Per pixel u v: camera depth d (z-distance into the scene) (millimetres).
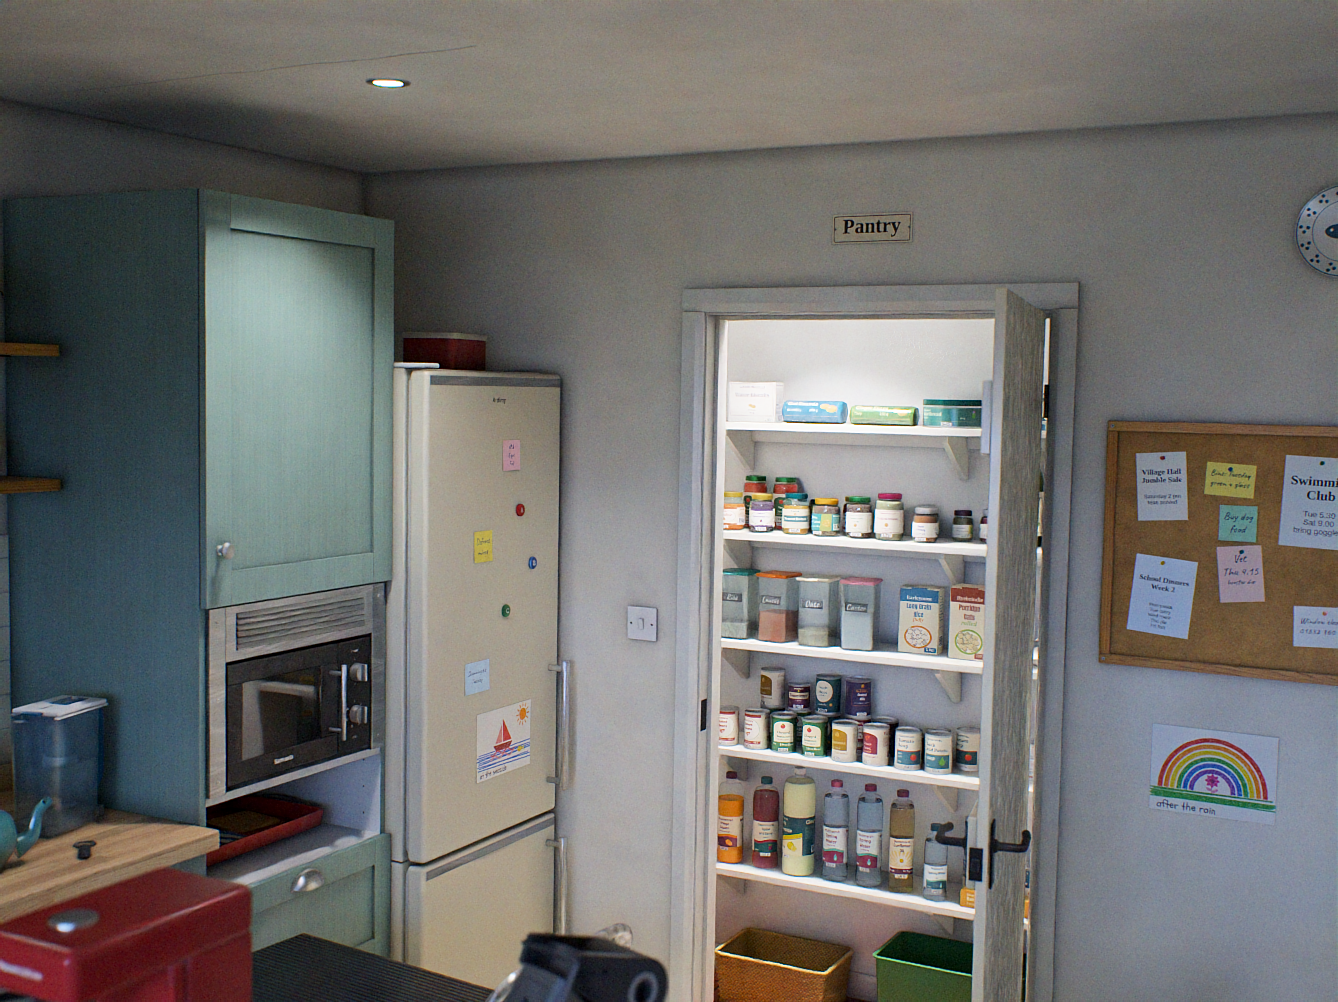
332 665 3480
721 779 4847
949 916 4475
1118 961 3496
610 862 4116
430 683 3636
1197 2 2318
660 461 3975
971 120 3340
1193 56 2682
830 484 4618
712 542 3968
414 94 3159
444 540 3655
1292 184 3233
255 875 3346
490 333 4200
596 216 4023
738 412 4588
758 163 3799
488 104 3255
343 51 2765
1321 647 3249
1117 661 3443
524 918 4051
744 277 3835
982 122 3362
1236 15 2392
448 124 3513
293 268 3299
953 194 3574
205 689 3152
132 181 3636
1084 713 3500
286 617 3337
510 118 3419
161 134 3707
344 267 3444
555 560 4095
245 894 1434
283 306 3278
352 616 3532
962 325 4401
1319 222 3209
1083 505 3474
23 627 3371
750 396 4568
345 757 3556
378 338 3548
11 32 2667
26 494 3343
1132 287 3397
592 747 4121
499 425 3833
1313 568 3248
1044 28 2497
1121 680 3457
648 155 3920
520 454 3922
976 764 4355
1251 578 3306
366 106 3306
